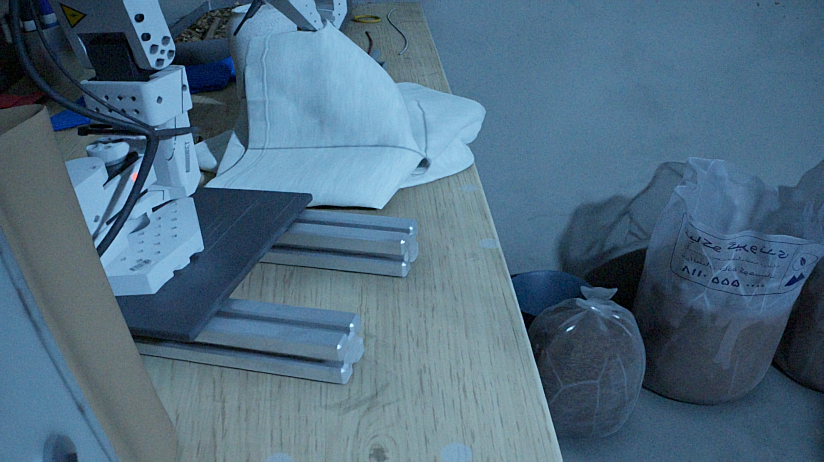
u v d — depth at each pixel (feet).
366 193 1.590
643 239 4.917
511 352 1.261
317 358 1.186
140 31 1.013
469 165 1.796
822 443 4.431
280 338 1.147
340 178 1.595
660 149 4.337
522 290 4.945
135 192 1.086
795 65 3.840
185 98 1.181
